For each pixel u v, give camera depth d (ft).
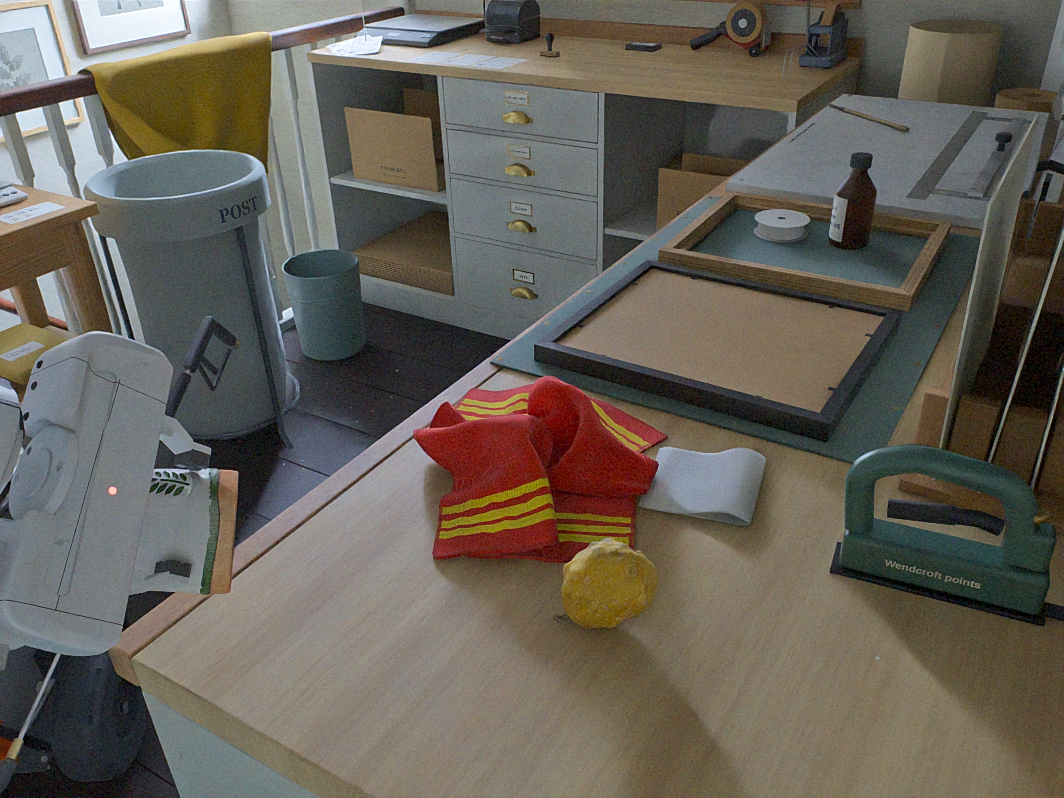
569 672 2.125
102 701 5.013
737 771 1.884
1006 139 5.236
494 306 9.764
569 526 2.565
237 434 7.933
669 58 8.697
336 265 9.935
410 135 9.494
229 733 2.082
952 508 2.216
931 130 5.813
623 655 2.165
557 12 9.952
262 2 12.092
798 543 2.495
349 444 8.342
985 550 2.254
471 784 1.876
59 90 7.483
